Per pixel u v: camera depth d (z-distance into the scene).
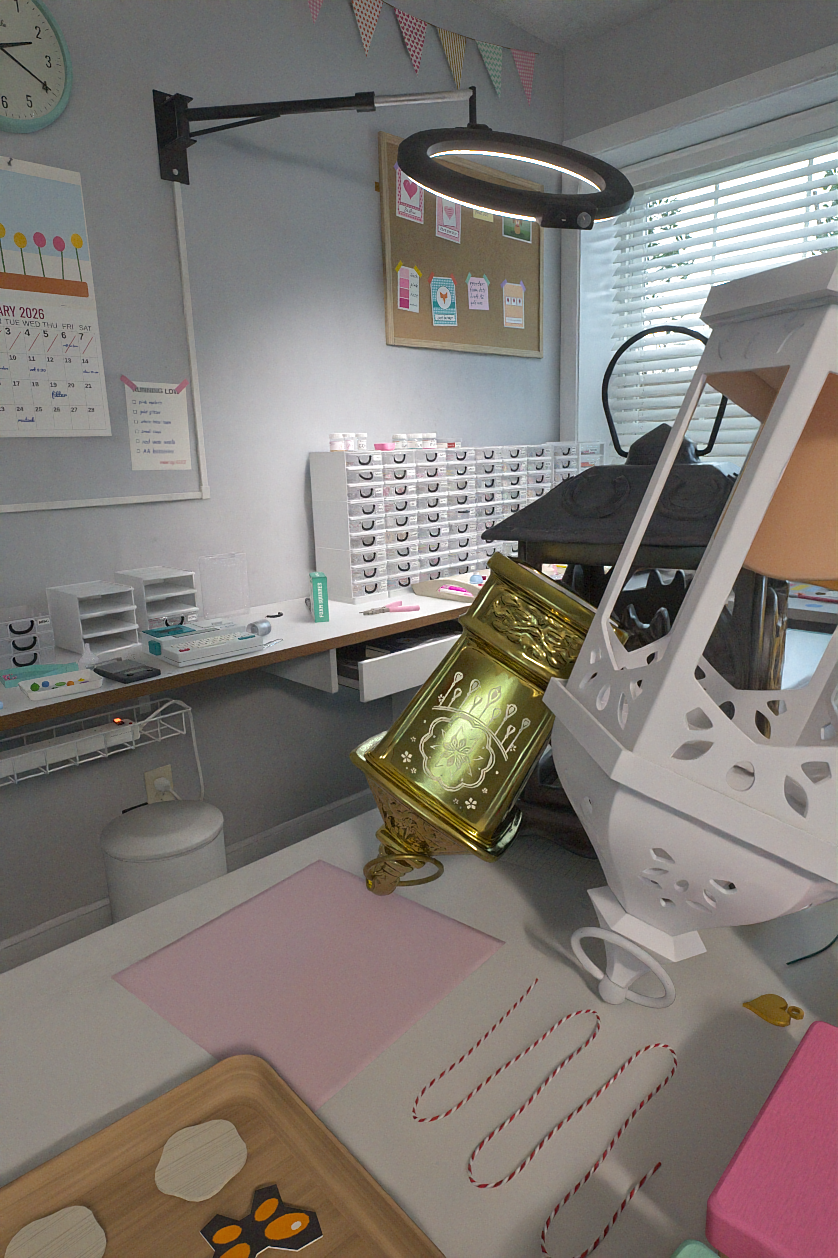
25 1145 0.271
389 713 2.511
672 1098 0.282
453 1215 0.241
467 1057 0.304
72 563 1.751
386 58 2.153
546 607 0.348
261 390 2.024
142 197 1.747
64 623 1.665
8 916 1.760
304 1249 0.231
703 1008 0.326
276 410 2.064
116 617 1.758
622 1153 0.261
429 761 0.367
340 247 2.133
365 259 2.197
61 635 1.688
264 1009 0.333
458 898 0.411
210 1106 0.281
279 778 2.239
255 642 1.612
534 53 2.544
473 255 2.475
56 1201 0.247
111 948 0.378
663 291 2.757
